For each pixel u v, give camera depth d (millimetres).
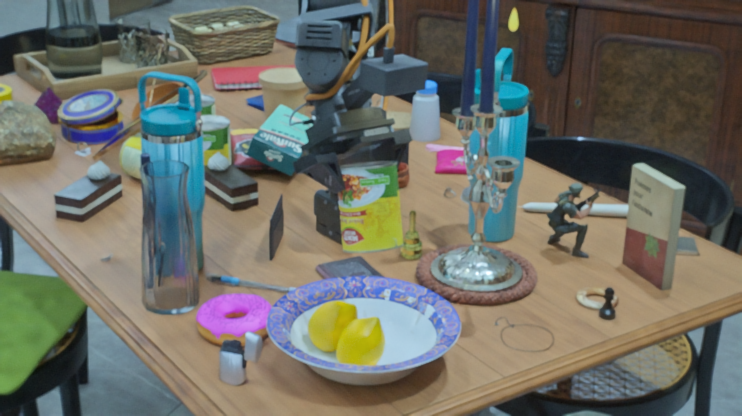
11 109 2191
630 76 3470
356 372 1426
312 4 1464
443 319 1553
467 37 1740
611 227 1965
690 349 2212
